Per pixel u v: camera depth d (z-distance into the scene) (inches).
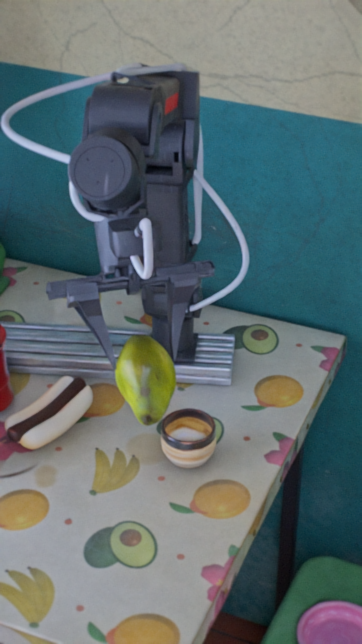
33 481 57.06
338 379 70.46
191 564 52.35
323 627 64.62
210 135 64.66
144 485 56.80
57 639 48.74
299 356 65.93
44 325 66.53
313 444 74.26
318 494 76.53
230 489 56.55
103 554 52.88
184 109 52.64
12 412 61.66
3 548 53.21
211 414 61.49
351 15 57.27
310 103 60.98
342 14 57.54
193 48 62.08
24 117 69.43
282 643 64.09
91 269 73.93
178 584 51.34
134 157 41.79
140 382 42.32
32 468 57.87
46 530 54.19
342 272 66.03
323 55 59.18
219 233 68.13
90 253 73.21
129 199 42.46
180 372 63.36
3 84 68.72
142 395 42.35
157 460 58.37
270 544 81.17
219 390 63.26
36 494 56.27
